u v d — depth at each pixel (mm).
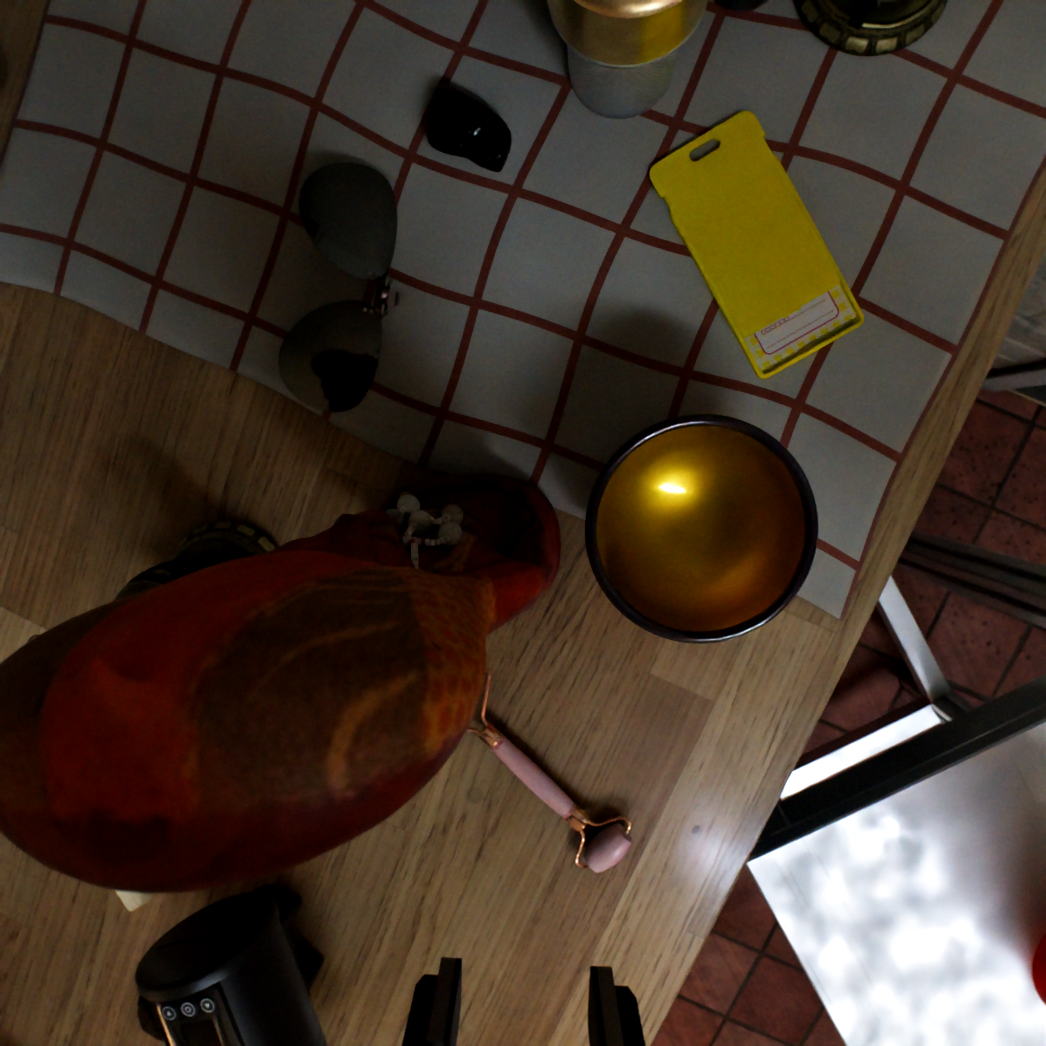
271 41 376
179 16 380
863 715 1268
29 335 410
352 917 422
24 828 109
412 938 419
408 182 375
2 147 401
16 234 403
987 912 471
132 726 103
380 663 119
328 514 399
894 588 1107
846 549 366
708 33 350
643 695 388
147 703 103
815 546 298
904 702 1257
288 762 105
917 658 1114
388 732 113
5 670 119
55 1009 456
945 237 346
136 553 415
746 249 355
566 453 379
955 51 337
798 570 301
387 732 113
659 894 398
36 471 418
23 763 107
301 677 110
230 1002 328
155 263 395
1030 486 1197
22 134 397
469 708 134
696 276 362
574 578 386
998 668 1234
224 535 391
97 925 445
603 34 273
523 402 379
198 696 105
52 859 109
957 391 354
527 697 396
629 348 370
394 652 123
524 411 379
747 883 1324
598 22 267
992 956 474
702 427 312
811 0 333
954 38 337
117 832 105
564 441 378
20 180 400
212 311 394
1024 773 459
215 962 328
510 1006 416
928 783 468
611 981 216
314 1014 370
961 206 344
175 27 381
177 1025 332
